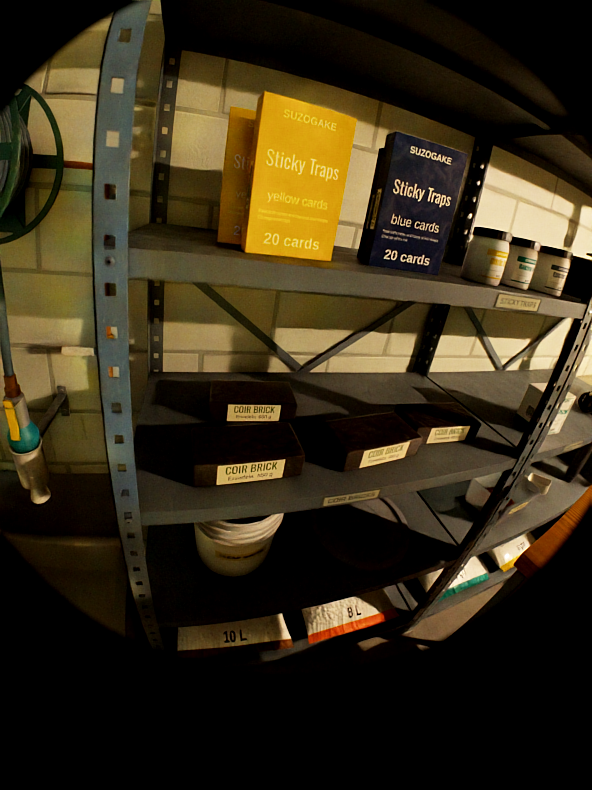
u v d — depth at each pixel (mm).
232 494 511
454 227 937
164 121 645
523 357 1284
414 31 461
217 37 586
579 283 690
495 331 1170
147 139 661
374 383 976
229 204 472
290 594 693
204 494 502
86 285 737
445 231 489
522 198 987
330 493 543
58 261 698
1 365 740
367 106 757
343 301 941
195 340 861
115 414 376
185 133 678
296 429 704
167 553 743
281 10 441
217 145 705
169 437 616
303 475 576
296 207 419
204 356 885
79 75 571
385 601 984
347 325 976
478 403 941
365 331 987
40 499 624
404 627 970
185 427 653
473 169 882
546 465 1269
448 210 478
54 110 585
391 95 745
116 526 1024
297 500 523
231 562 686
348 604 949
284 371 974
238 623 843
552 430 807
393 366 1087
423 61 527
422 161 443
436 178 456
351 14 450
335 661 899
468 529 927
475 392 1013
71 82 572
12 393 536
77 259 709
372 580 748
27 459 573
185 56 617
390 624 956
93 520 989
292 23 507
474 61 502
